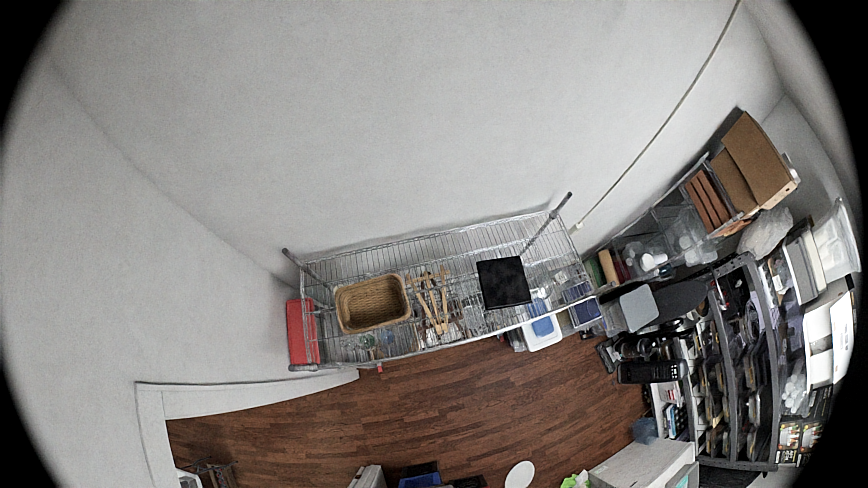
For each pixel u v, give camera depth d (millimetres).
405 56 408
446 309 1136
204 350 542
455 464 1787
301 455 1768
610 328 1821
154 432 241
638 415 1817
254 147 494
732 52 258
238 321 763
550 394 2048
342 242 1022
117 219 300
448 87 497
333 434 1897
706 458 752
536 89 529
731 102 498
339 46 356
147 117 283
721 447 709
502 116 603
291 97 420
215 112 371
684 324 1492
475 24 362
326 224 875
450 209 989
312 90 423
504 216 1154
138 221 373
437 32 371
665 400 1561
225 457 1618
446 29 367
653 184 1205
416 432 1936
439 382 2145
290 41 314
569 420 1910
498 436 1898
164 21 154
